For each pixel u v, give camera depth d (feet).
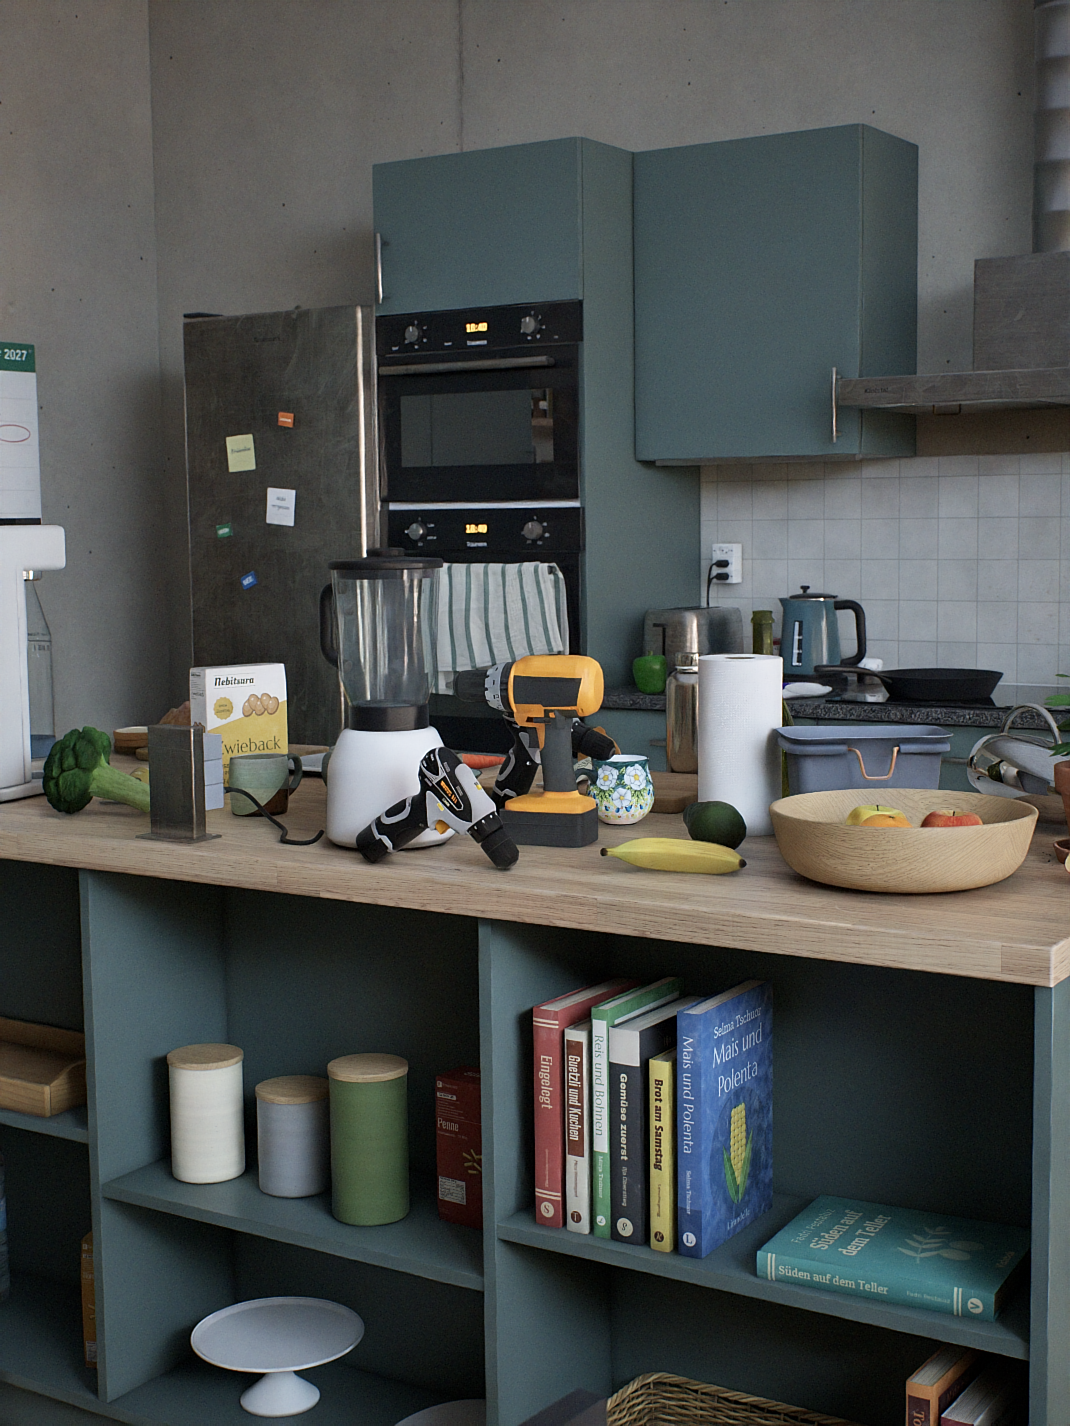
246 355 16.319
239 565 16.580
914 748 7.873
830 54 15.520
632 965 8.033
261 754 9.177
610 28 16.577
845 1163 7.585
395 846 7.679
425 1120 8.706
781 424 14.800
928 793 7.627
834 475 15.806
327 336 15.832
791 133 14.532
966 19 14.894
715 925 6.743
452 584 15.358
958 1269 6.703
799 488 15.986
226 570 16.666
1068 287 13.675
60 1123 8.780
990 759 8.443
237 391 16.410
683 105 16.270
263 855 7.946
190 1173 8.618
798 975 7.619
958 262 15.108
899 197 14.912
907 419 15.249
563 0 16.801
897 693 14.023
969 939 6.242
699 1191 7.057
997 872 6.876
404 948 8.679
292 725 16.426
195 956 9.102
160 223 19.568
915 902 6.818
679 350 15.216
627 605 15.542
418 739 8.026
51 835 8.530
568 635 15.007
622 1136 7.211
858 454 14.672
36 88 18.208
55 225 18.483
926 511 15.407
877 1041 7.461
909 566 15.528
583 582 15.016
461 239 15.254
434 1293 8.772
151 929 8.845
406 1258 7.729
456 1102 8.036
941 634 15.435
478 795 7.540
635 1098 7.166
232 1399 8.767
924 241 15.242
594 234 14.859
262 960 9.150
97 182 18.913
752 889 7.092
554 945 7.732
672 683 9.760
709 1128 7.086
